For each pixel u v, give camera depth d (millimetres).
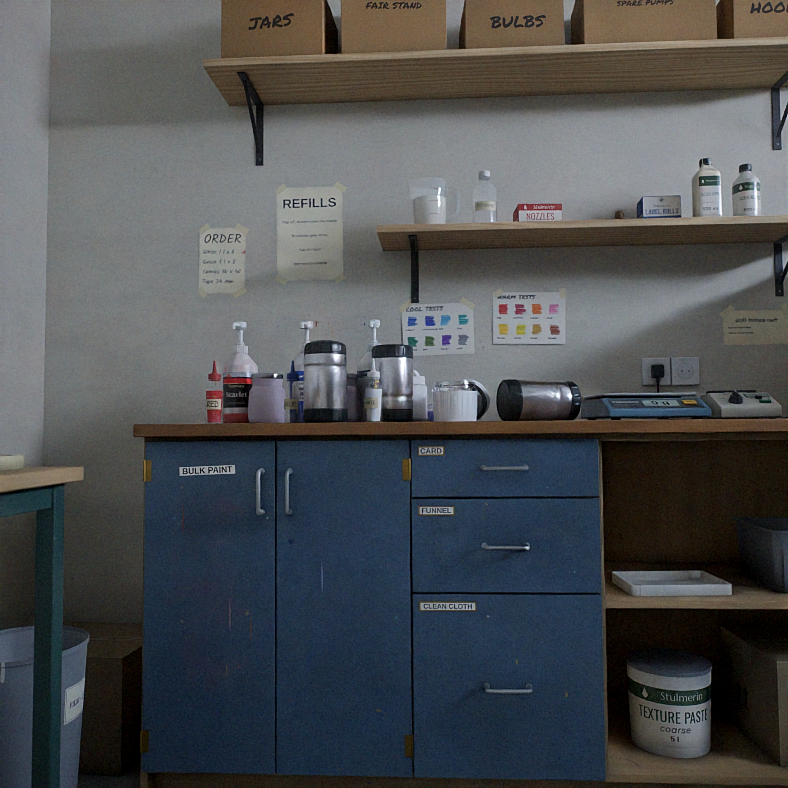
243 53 2078
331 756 1660
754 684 1786
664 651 1887
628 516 2150
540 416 1846
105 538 2265
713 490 2139
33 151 2258
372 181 2276
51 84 2356
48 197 2336
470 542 1667
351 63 2048
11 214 2138
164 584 1704
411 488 1682
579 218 2231
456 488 1675
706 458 2145
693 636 2121
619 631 2134
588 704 1632
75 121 2344
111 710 1862
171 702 1688
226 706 1680
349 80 2148
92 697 1871
